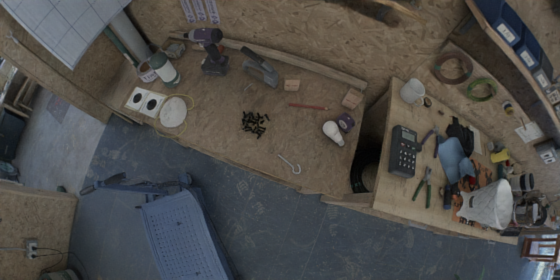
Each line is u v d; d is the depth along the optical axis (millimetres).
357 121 756
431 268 1195
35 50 462
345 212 1356
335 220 1336
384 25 522
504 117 505
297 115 750
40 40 190
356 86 795
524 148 526
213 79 786
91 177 1299
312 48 777
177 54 796
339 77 787
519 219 307
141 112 725
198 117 730
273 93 775
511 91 385
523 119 406
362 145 1310
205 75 791
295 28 699
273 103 761
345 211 1358
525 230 1005
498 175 594
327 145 719
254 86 781
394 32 527
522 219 293
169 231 1087
